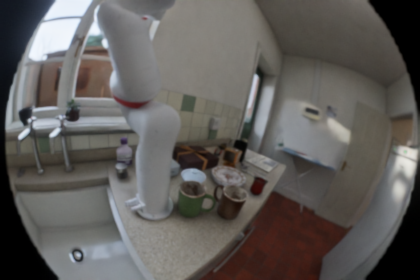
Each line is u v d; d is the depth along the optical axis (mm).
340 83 1221
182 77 666
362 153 944
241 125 1337
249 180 643
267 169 813
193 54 653
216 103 947
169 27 474
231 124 1203
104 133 446
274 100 2063
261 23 1035
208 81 820
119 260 232
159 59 525
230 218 351
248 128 2100
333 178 1400
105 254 219
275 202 1785
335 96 1333
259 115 2085
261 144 2150
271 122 2178
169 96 645
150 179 265
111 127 446
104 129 422
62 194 199
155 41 465
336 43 772
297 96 1809
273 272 625
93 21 247
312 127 1678
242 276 621
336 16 374
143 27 133
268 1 733
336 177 1275
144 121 226
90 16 206
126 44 129
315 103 1577
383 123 587
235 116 1210
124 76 160
